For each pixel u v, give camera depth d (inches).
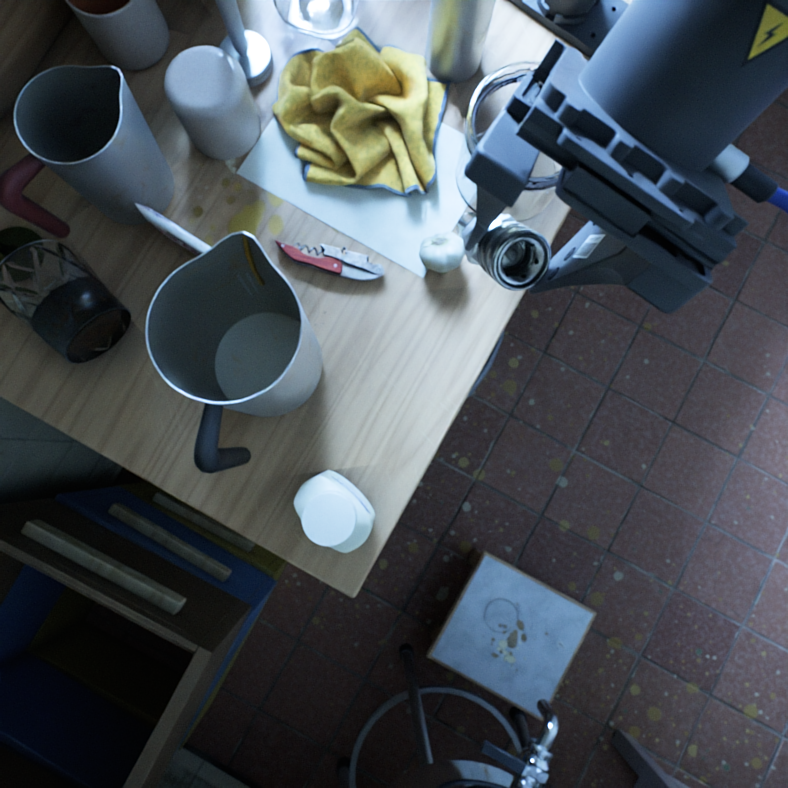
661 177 6.81
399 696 48.21
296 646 55.30
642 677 55.03
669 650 55.34
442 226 23.14
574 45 24.02
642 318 59.10
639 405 58.12
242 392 22.31
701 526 56.69
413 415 22.31
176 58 20.59
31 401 22.31
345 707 54.61
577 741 54.35
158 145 23.54
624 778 54.00
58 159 20.59
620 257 8.16
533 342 58.73
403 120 21.94
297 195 23.27
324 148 22.48
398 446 22.17
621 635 55.48
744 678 55.07
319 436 22.20
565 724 54.52
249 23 24.18
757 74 6.23
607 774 54.03
